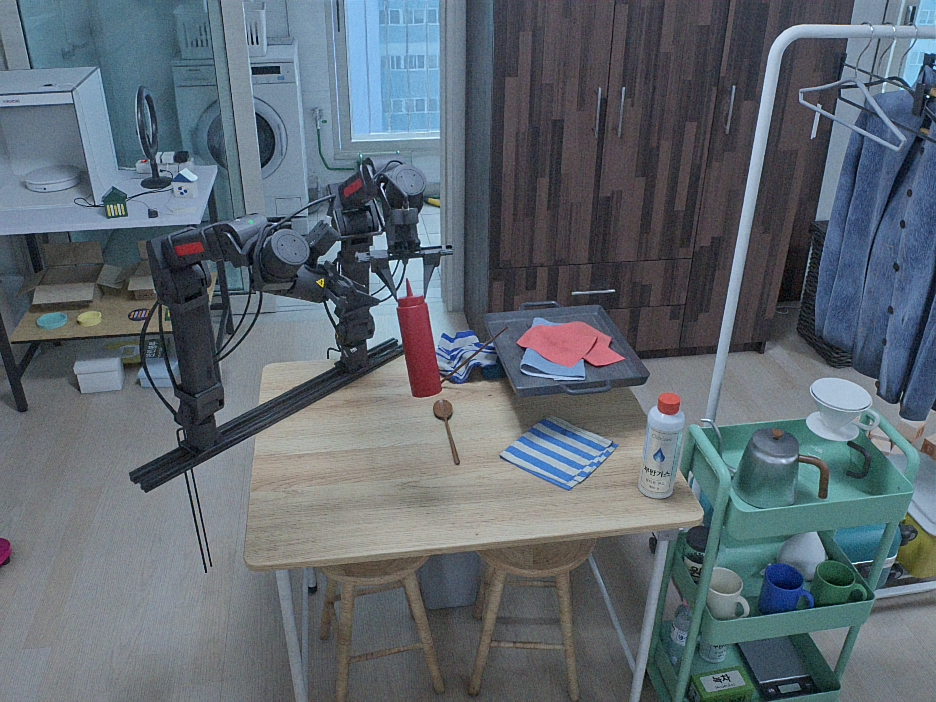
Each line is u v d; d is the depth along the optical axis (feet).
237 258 4.234
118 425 9.931
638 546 8.249
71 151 10.417
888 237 6.131
